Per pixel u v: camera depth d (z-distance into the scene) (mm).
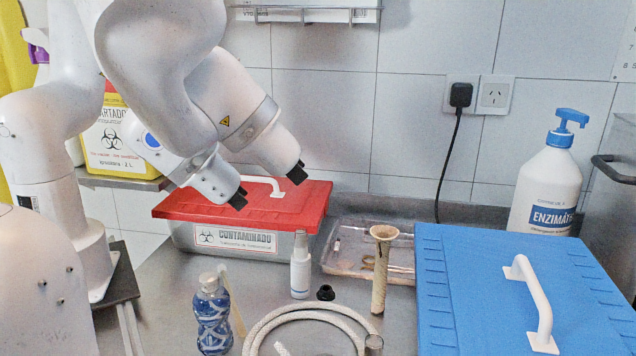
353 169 861
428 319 418
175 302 638
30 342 229
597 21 679
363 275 688
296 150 489
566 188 601
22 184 541
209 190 539
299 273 628
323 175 879
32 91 540
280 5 682
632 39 678
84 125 610
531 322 412
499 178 809
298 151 492
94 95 623
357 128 826
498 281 473
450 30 727
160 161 518
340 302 642
